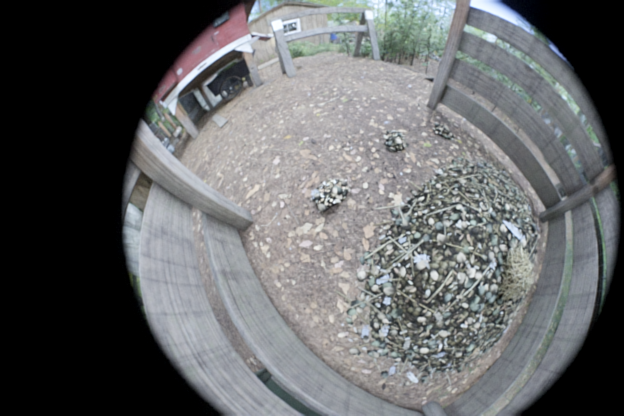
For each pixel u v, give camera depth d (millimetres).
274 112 552
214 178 391
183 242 84
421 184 389
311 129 470
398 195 373
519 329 176
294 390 77
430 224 282
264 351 108
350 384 159
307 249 315
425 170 409
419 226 299
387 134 437
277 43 449
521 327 174
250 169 400
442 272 224
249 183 378
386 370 206
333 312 266
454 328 197
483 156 463
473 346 163
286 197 357
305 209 351
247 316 139
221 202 208
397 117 511
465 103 433
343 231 334
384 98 577
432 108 558
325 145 434
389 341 233
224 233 218
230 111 698
